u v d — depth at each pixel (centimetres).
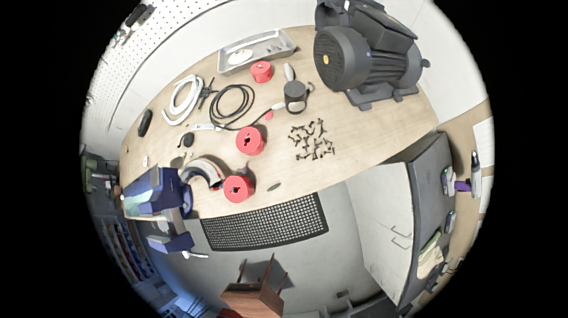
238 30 37.1
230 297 37.4
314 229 102.9
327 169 27.9
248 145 25.8
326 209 107.1
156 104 40.2
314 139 29.0
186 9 13.0
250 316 30.2
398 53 14.3
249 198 27.5
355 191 83.9
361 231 82.7
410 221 28.6
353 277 82.9
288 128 30.6
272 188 27.2
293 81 24.4
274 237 103.6
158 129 35.7
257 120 29.6
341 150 28.6
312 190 27.2
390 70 16.7
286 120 31.1
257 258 99.3
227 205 27.7
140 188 30.7
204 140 31.9
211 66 39.5
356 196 83.7
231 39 40.5
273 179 28.4
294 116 31.2
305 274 91.3
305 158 28.3
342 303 68.9
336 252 95.4
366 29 11.9
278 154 29.5
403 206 34.0
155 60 25.1
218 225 108.6
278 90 33.3
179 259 96.1
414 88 28.9
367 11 8.4
